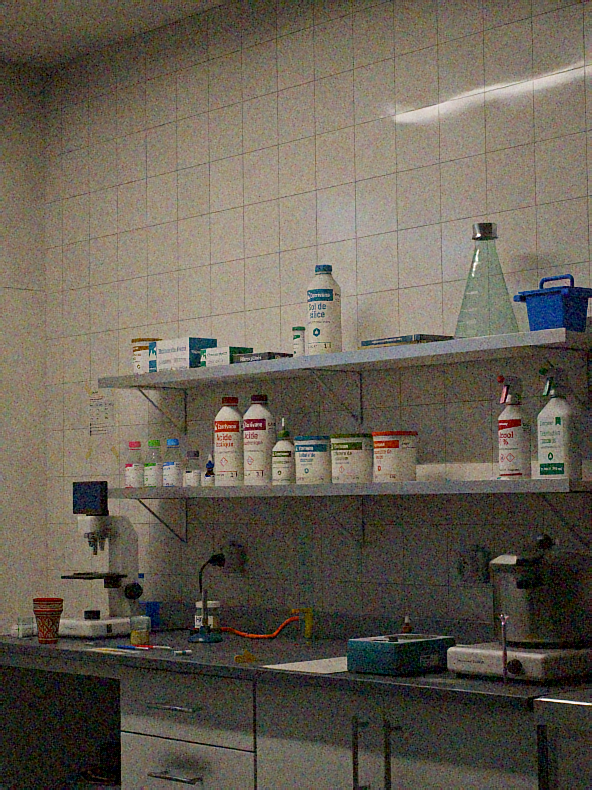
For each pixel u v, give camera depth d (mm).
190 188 4743
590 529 3630
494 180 3880
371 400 4163
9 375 5174
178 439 4548
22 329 5218
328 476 4082
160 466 4586
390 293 4125
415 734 3224
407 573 4050
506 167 3854
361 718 3337
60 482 5188
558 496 3708
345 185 4260
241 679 3621
